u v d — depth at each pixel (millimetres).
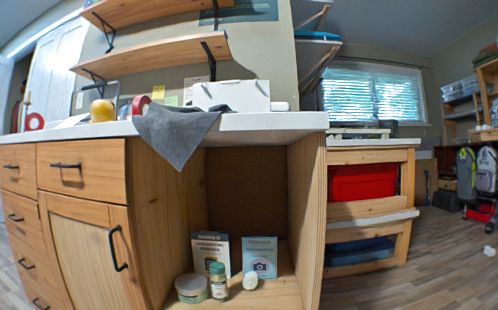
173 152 336
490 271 558
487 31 1218
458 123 2047
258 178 914
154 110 376
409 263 1022
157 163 490
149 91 989
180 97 976
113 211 361
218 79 971
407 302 669
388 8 1653
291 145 758
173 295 455
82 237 371
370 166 1170
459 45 1777
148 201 433
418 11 1551
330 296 887
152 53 816
